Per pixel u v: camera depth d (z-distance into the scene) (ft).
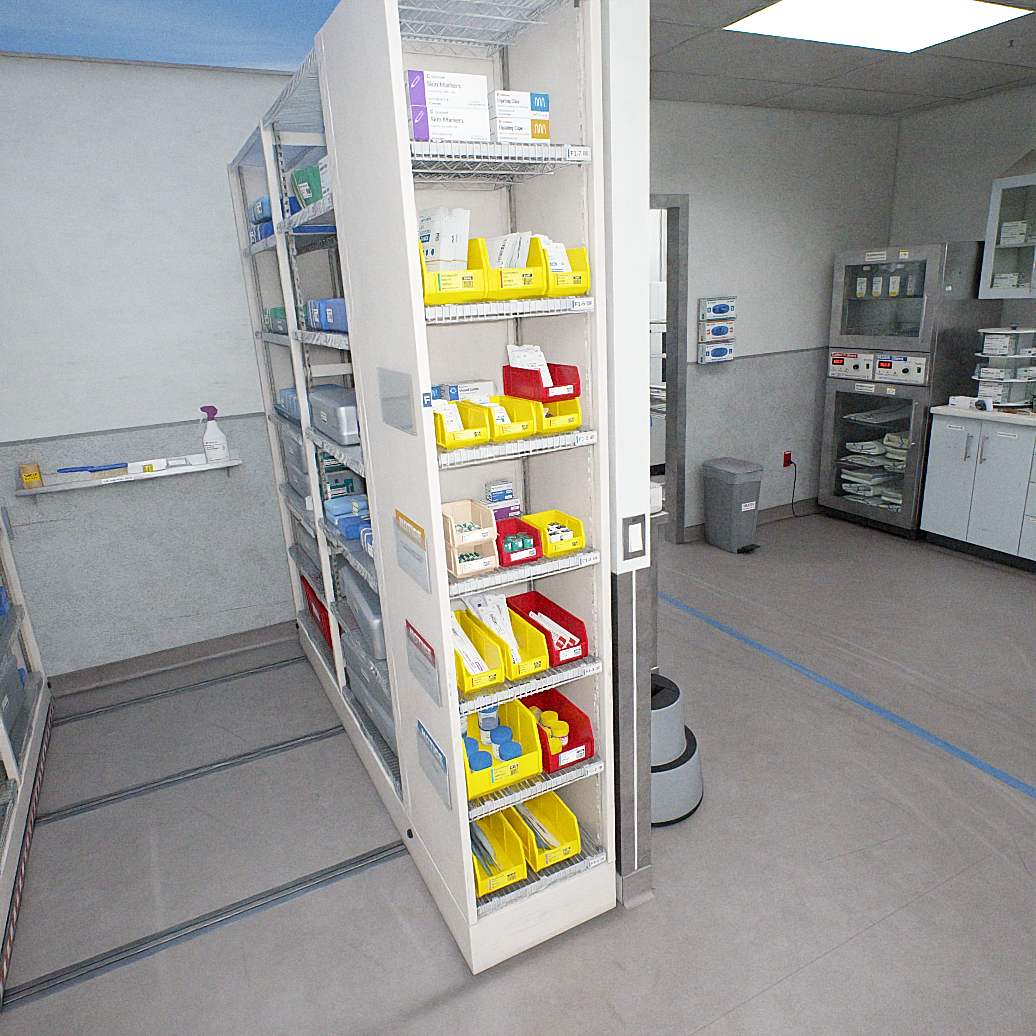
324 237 9.425
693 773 8.268
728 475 15.627
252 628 12.848
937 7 9.748
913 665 11.157
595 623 6.345
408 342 5.034
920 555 15.374
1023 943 6.520
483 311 5.089
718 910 7.035
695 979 6.356
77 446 10.985
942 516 15.393
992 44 11.619
